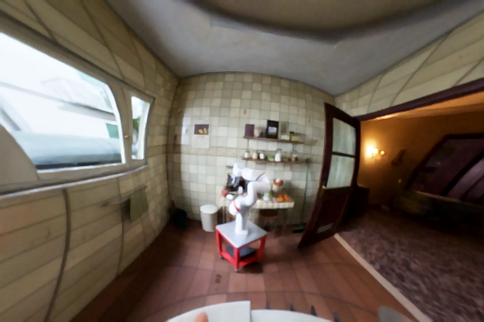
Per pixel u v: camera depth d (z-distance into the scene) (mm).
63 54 699
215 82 1858
